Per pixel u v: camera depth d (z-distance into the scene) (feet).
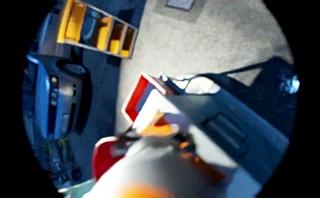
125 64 6.532
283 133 2.337
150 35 5.453
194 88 3.676
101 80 8.133
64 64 8.310
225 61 3.577
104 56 7.964
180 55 4.518
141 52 5.790
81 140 10.523
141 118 1.422
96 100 8.552
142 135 0.691
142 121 1.412
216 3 3.683
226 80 3.563
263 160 1.252
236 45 3.377
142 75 2.531
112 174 0.269
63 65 8.130
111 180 0.236
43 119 7.132
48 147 15.348
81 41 10.943
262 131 2.598
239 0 3.237
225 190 0.781
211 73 3.836
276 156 1.677
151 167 0.246
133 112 2.960
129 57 6.116
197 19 4.106
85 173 10.278
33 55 7.011
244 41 3.240
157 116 1.215
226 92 3.136
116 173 0.260
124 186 0.192
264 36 2.909
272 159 1.448
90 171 9.503
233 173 0.829
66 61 9.017
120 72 6.799
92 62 9.117
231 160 0.848
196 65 4.141
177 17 4.601
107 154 1.198
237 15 3.316
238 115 2.943
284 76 2.639
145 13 5.684
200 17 4.038
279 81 2.722
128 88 6.347
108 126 7.522
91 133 9.104
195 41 4.163
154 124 1.295
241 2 3.207
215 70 3.760
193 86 3.695
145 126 1.375
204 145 0.975
